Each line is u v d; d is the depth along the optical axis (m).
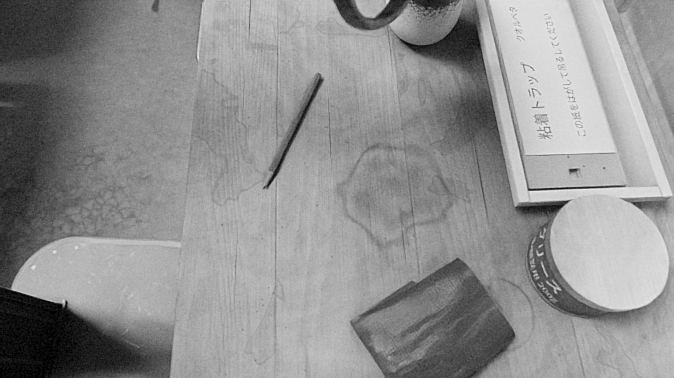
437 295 0.384
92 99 1.500
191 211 0.450
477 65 0.524
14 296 0.845
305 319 0.412
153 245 1.053
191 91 1.516
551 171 0.460
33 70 1.543
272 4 0.557
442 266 0.432
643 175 0.448
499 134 0.489
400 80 0.515
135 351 0.961
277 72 0.517
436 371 0.375
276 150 0.478
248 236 0.441
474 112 0.500
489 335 0.378
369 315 0.396
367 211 0.453
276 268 0.429
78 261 1.035
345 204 0.455
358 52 0.529
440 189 0.463
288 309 0.415
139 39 1.599
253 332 0.407
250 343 0.403
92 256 1.040
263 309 0.414
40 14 1.640
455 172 0.471
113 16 1.639
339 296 0.420
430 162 0.475
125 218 1.340
